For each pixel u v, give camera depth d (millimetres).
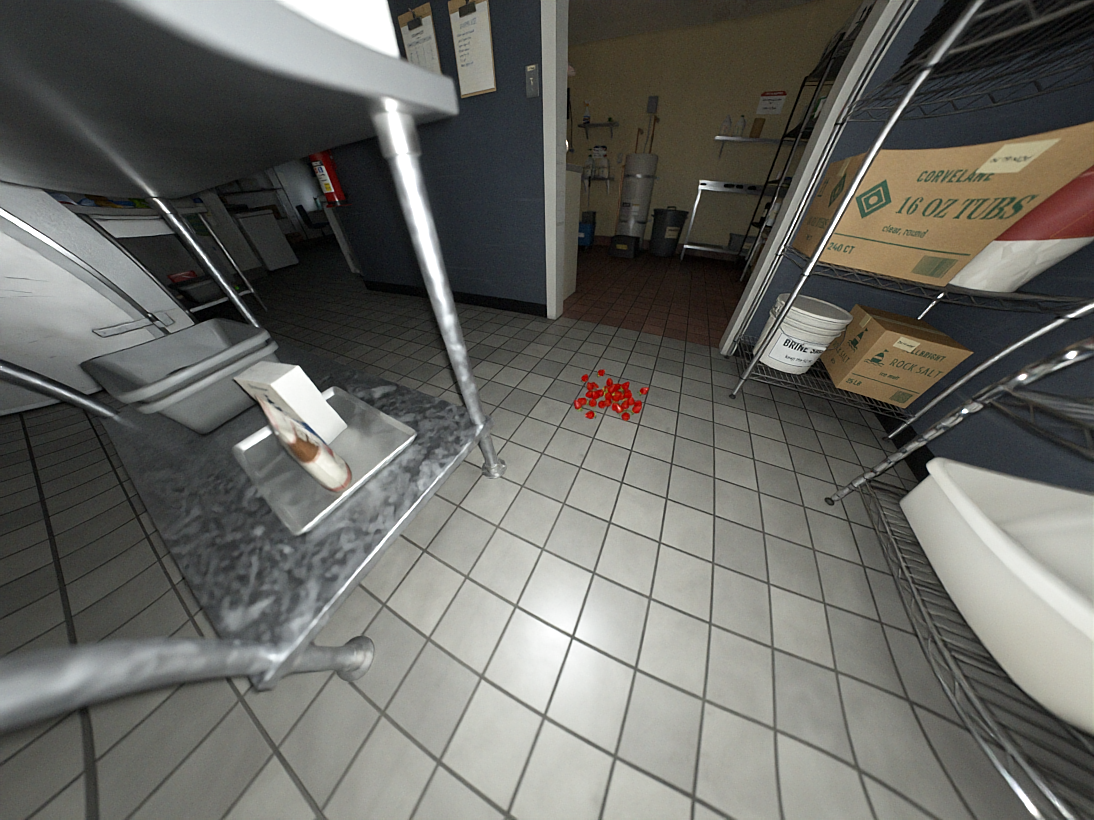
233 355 642
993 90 579
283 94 187
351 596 581
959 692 417
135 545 624
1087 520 433
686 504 772
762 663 482
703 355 1448
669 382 1246
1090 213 503
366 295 2328
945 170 509
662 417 1061
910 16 578
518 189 1335
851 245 681
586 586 613
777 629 526
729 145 2768
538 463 890
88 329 1142
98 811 341
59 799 351
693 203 3336
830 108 715
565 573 636
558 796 357
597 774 376
